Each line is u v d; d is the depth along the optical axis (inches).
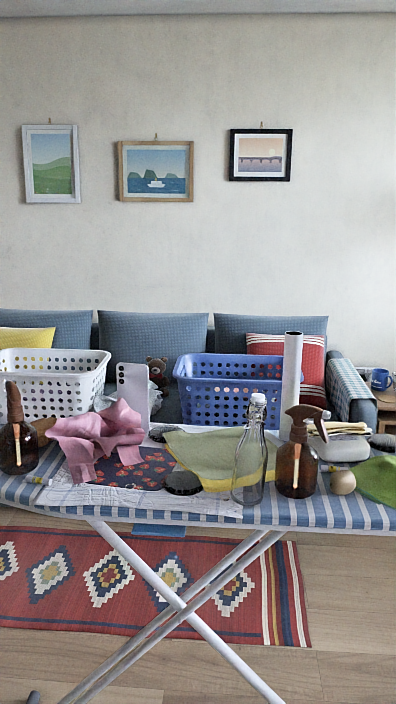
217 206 117.69
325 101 110.50
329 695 64.97
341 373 105.53
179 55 110.30
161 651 71.12
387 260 117.95
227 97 111.72
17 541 92.88
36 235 122.39
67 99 114.19
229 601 79.71
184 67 110.83
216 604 79.10
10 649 71.12
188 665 69.03
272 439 50.10
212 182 116.44
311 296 121.31
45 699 64.10
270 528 39.01
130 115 114.09
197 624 49.92
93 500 40.06
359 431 47.17
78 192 118.45
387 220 115.74
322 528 38.69
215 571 49.63
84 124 115.27
